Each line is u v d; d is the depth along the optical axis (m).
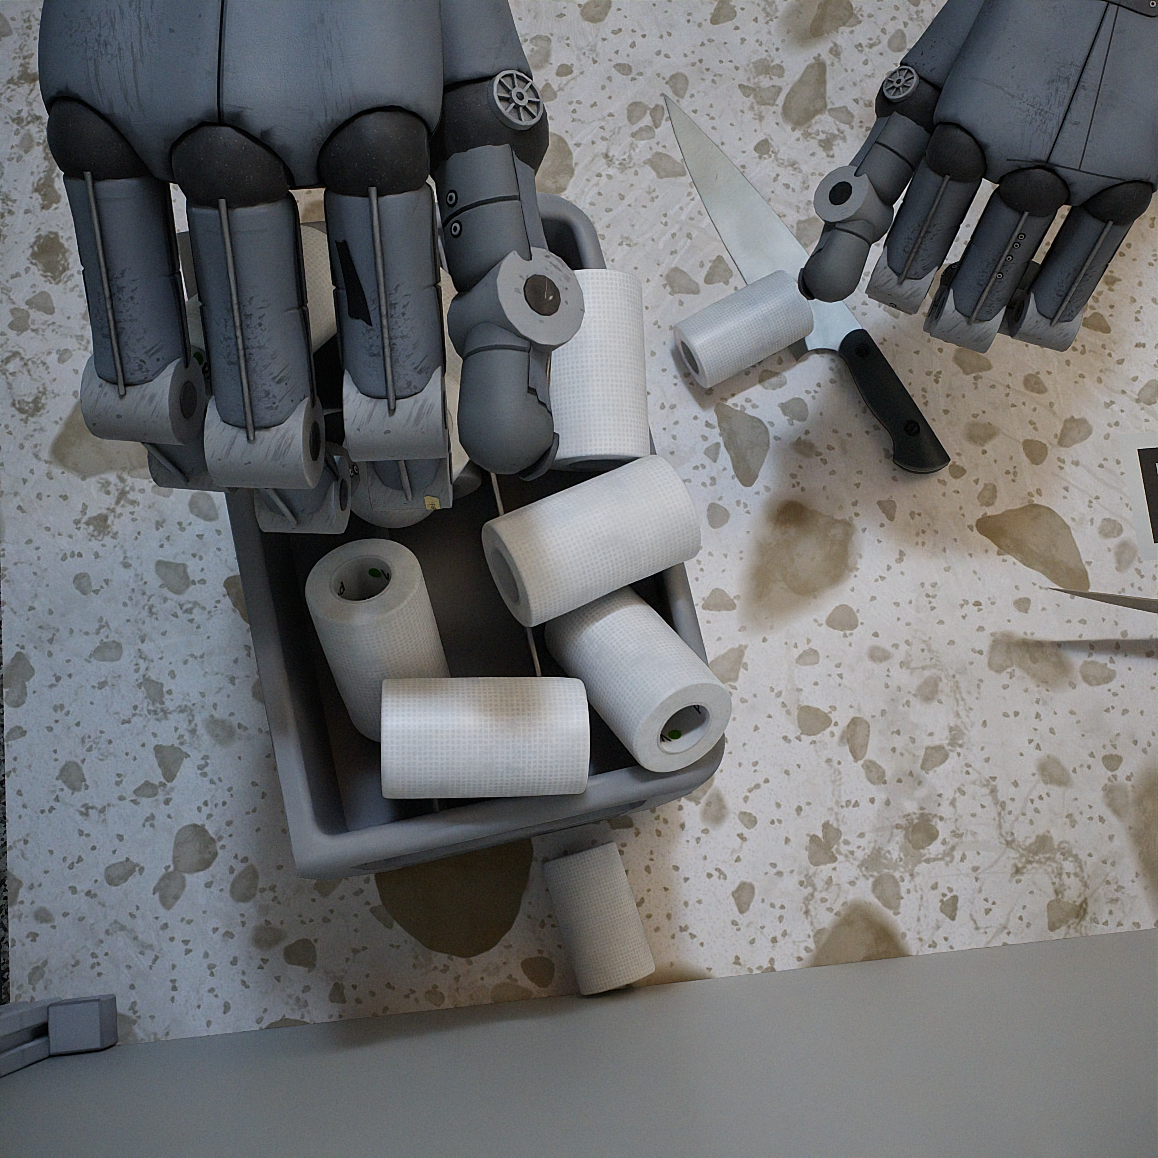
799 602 0.815
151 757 0.789
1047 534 0.827
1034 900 0.783
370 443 0.374
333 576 0.501
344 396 0.371
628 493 0.511
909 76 0.620
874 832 0.789
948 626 0.814
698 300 0.854
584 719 0.484
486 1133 0.409
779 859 0.785
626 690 0.506
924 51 0.617
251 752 0.791
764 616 0.813
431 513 0.588
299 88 0.334
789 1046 0.508
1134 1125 0.334
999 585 0.820
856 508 0.828
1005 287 0.630
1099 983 0.584
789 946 0.775
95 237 0.353
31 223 0.856
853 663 0.809
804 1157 0.338
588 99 0.880
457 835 0.507
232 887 0.775
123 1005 0.761
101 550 0.814
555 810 0.513
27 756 0.788
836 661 0.809
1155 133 0.575
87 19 0.337
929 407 0.842
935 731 0.801
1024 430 0.840
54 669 0.799
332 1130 0.440
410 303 0.361
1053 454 0.837
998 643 0.813
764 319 0.803
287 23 0.335
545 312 0.370
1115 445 0.839
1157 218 0.871
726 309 0.807
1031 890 0.784
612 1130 0.394
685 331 0.805
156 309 0.370
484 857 0.782
